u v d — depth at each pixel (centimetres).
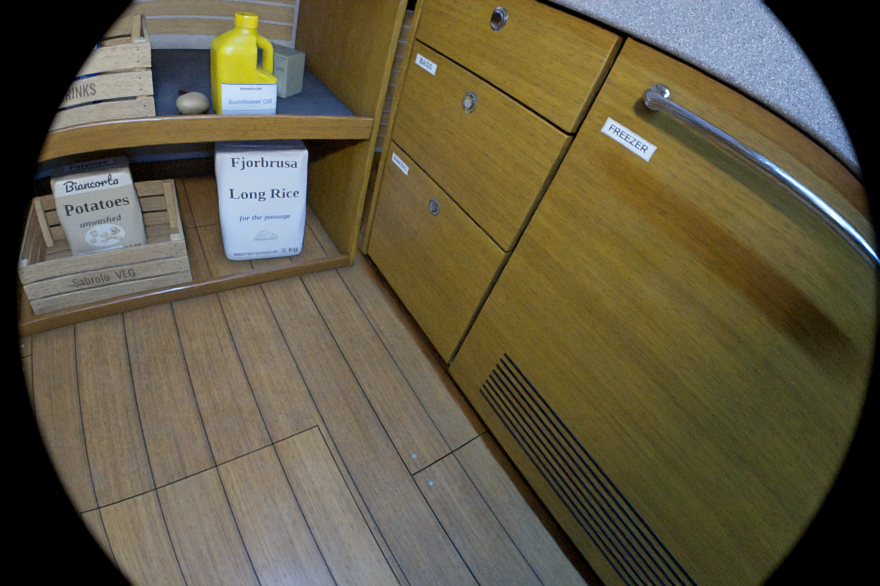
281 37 114.6
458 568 69.8
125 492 59.8
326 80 105.2
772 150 34.6
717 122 38.1
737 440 43.4
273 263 112.5
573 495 68.1
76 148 55.7
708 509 47.8
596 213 52.7
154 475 63.9
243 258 108.5
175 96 76.6
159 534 57.5
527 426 74.2
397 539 70.6
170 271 89.6
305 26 109.3
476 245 74.0
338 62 97.4
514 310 69.8
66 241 91.5
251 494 68.1
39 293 71.1
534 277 64.3
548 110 54.7
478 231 72.6
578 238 56.0
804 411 36.7
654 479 54.1
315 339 98.1
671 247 45.7
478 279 75.8
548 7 50.1
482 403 84.3
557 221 58.2
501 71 59.5
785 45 29.2
